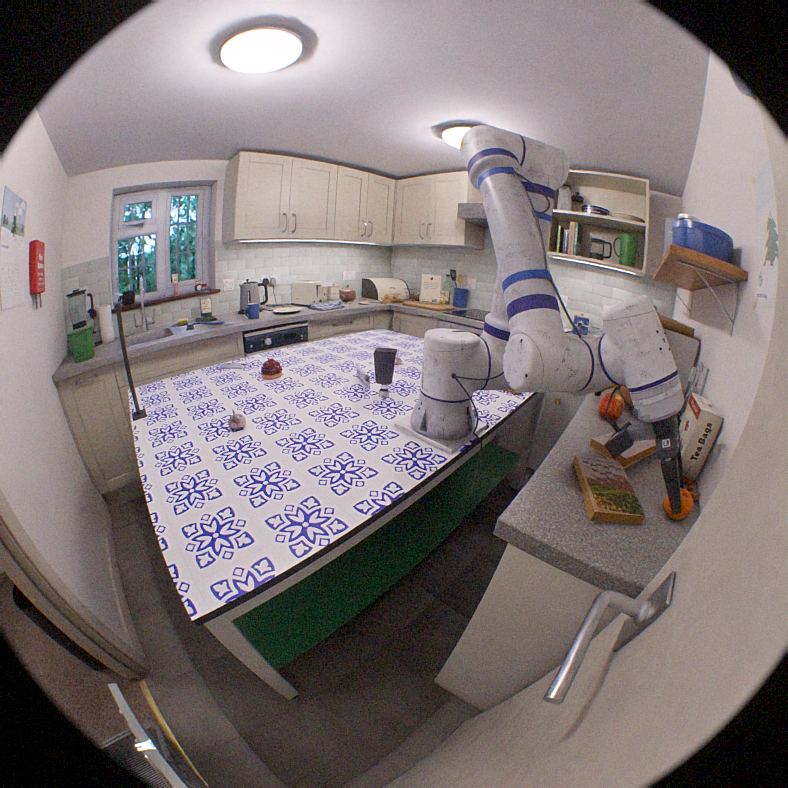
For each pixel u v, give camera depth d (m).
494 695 0.566
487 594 0.484
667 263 0.582
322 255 2.488
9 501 0.259
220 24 0.270
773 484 0.072
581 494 0.468
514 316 0.501
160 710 0.404
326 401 1.108
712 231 0.370
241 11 0.245
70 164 0.595
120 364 1.147
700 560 0.131
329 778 0.371
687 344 0.746
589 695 0.148
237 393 1.124
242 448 0.797
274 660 0.641
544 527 0.404
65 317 1.092
